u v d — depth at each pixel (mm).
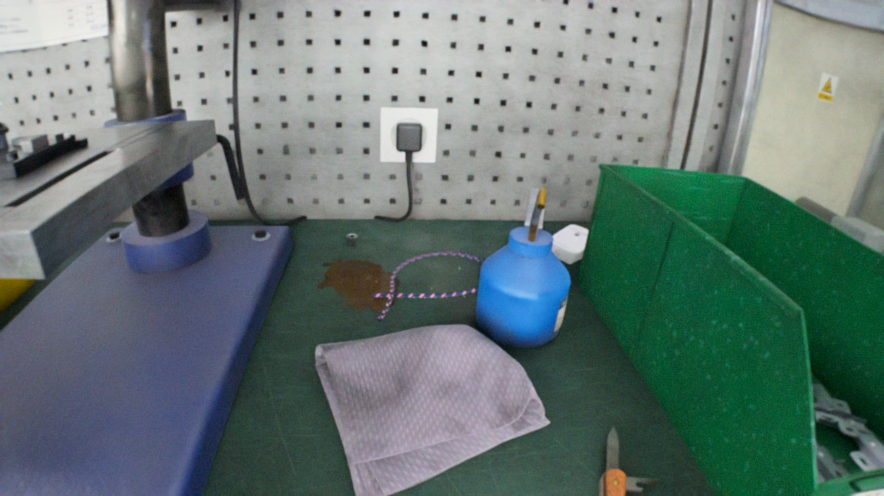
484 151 623
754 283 231
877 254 281
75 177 187
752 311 235
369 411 309
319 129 586
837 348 321
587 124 616
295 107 568
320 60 543
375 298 463
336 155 605
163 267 414
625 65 577
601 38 557
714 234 496
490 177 642
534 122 609
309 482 262
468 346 356
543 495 260
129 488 201
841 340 317
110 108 532
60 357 286
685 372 302
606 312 435
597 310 456
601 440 301
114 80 341
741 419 236
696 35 548
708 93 592
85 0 451
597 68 578
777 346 212
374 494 253
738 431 237
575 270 540
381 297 465
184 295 383
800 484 178
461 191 649
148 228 410
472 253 569
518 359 385
